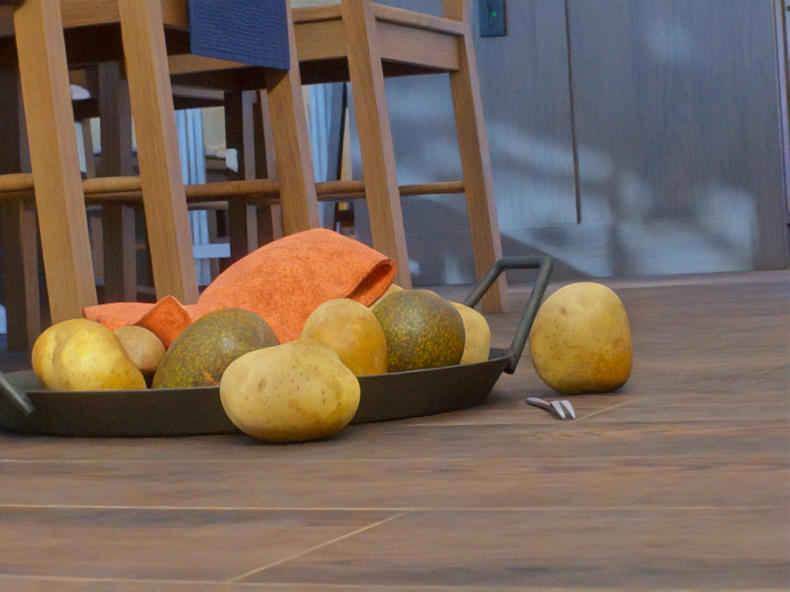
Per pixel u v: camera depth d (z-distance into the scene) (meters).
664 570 0.672
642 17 4.917
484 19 5.062
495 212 3.025
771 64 4.789
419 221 5.166
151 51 2.108
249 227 3.179
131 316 1.489
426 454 1.085
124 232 2.822
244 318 1.321
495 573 0.687
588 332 1.403
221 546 0.784
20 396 1.286
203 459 1.119
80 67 3.127
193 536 0.816
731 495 0.849
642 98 4.925
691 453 1.016
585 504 0.849
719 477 0.912
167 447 1.199
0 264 2.972
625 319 1.423
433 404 1.318
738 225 4.837
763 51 4.795
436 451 1.098
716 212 4.865
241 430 1.260
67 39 2.572
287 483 0.984
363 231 5.219
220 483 0.998
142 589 0.690
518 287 4.463
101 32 2.554
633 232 4.940
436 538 0.776
